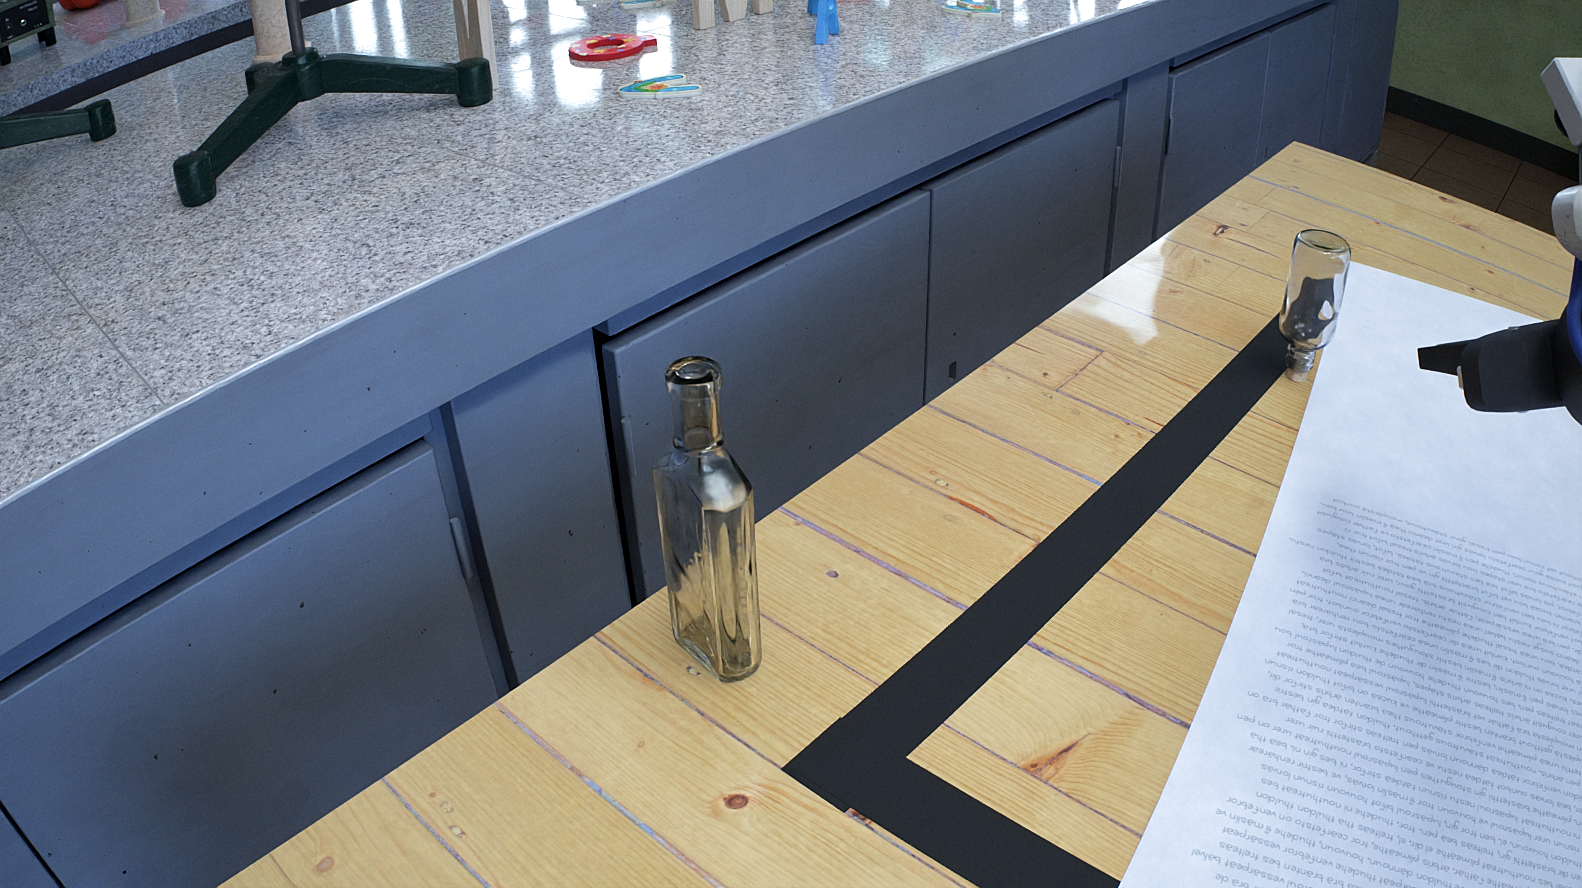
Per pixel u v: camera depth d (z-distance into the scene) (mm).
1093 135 1229
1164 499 617
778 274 911
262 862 426
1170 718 488
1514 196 3018
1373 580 552
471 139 829
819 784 468
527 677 863
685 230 778
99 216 770
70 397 547
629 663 530
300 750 711
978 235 1118
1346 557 568
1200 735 477
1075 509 614
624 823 453
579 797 464
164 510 550
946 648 532
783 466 1015
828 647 536
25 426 524
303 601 675
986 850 436
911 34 1028
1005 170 1112
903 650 532
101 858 601
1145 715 490
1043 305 1281
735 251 824
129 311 628
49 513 494
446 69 875
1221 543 585
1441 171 3152
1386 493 611
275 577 652
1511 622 515
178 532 561
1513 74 3196
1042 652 527
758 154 803
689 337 861
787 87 896
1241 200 961
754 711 504
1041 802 455
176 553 590
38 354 590
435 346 656
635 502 885
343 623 706
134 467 527
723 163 781
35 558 494
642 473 878
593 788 468
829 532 605
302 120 909
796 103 862
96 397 545
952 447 664
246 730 669
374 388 633
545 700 510
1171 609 546
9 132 872
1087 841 436
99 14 1575
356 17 1232
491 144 816
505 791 466
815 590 569
